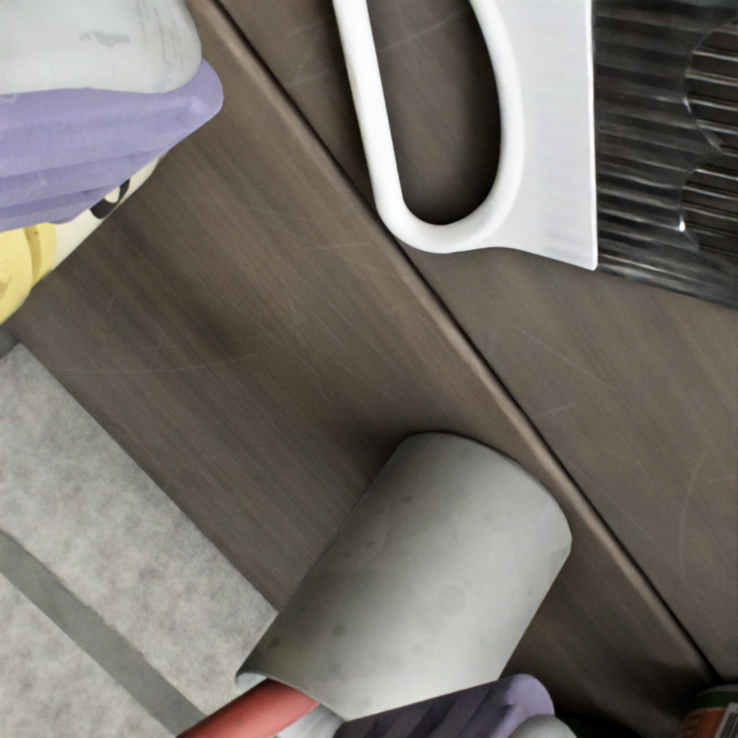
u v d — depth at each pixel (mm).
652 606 293
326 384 302
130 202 290
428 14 191
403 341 267
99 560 437
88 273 332
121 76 59
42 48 54
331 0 201
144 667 448
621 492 263
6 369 420
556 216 203
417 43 198
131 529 447
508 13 176
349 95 216
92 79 57
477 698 67
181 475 407
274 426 337
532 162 196
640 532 270
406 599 254
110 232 307
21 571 420
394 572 258
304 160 238
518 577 268
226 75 232
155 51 60
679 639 298
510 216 209
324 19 206
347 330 277
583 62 175
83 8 57
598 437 252
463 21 188
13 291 225
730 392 218
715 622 281
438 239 224
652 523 265
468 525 265
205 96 64
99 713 433
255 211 262
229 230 274
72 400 436
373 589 255
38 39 54
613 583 295
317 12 205
